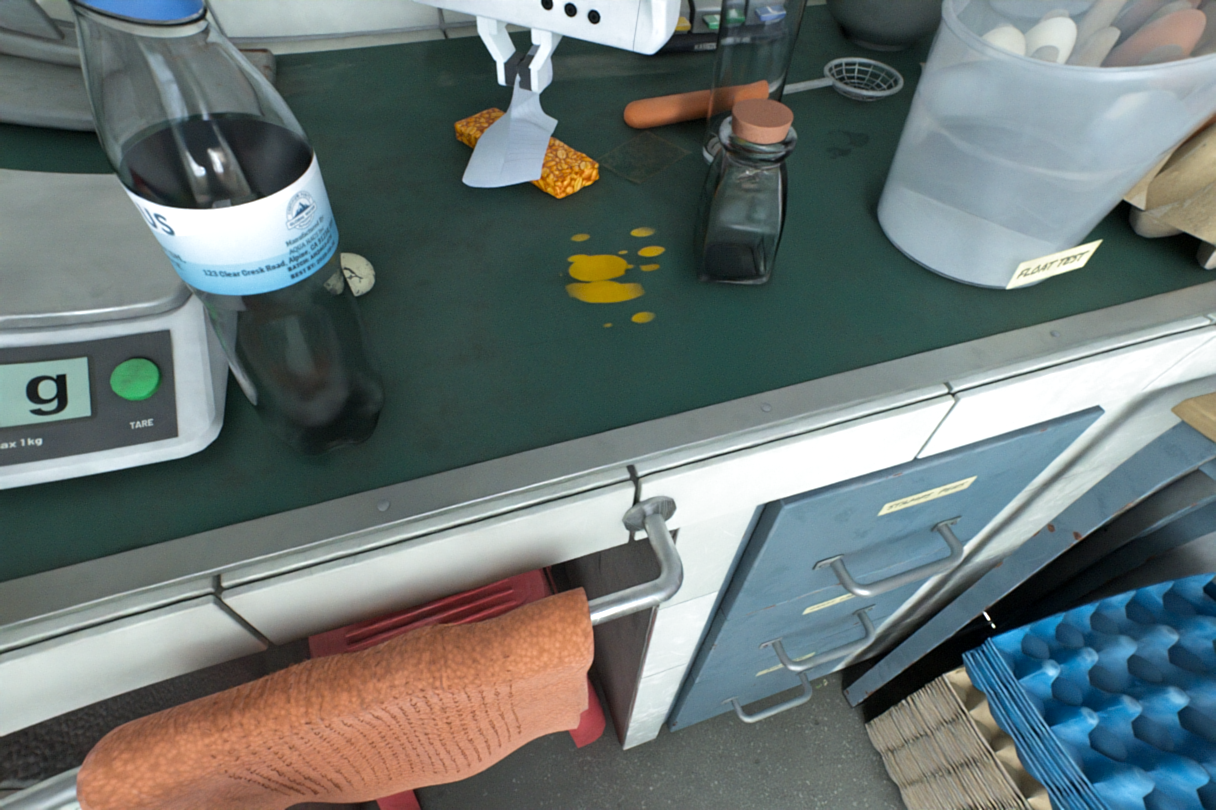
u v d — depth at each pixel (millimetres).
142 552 284
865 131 541
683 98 520
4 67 482
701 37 614
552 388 353
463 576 337
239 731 265
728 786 989
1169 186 462
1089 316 408
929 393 369
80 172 454
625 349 374
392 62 582
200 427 302
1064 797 670
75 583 275
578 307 394
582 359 367
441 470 318
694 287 409
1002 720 722
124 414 297
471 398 346
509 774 987
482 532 307
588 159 468
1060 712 666
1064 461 579
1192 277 435
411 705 292
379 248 419
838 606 678
